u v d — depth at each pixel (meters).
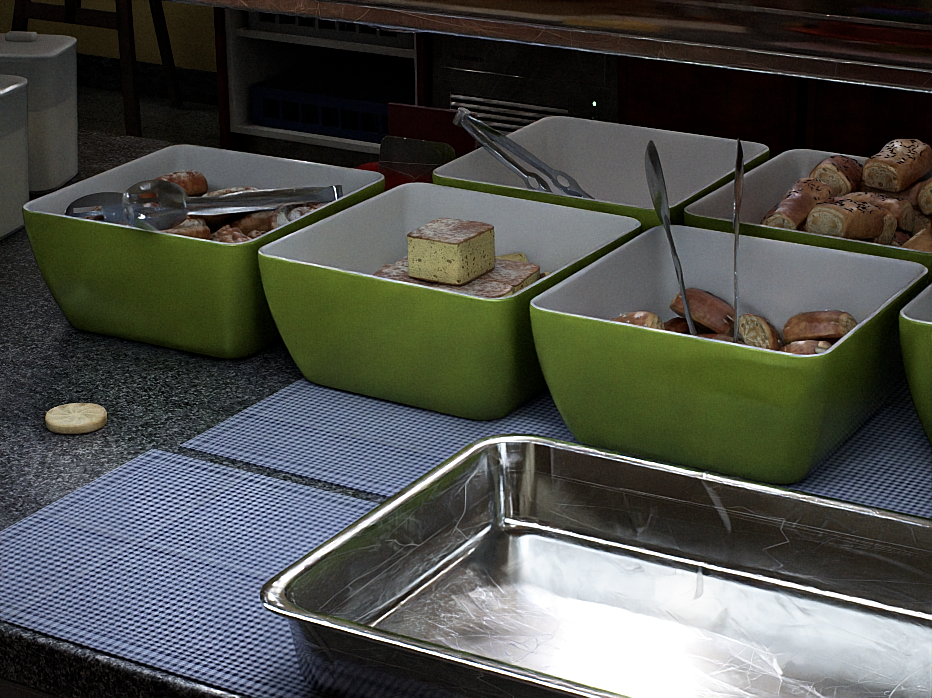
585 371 1.731
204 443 1.795
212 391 1.905
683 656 1.449
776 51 1.169
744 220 2.074
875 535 1.500
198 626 1.500
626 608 1.513
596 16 1.218
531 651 1.458
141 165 2.153
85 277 1.996
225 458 1.770
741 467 1.705
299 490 1.706
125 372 1.950
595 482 1.603
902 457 1.753
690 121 5.010
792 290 1.884
